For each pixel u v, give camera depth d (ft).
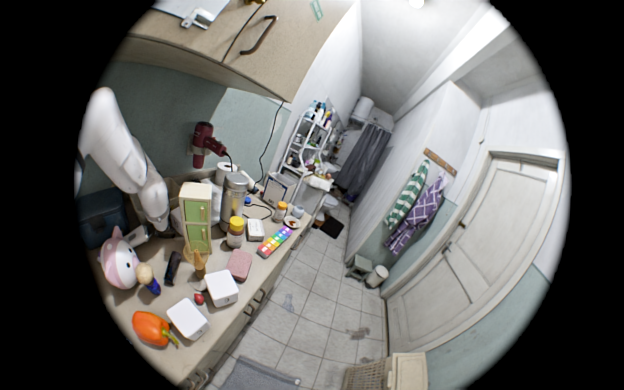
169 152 1.182
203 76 0.953
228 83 1.168
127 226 0.461
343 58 4.238
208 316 0.555
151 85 0.512
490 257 1.545
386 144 10.577
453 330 1.107
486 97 2.454
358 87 9.015
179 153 1.352
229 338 1.005
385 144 10.500
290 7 0.494
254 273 1.149
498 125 1.984
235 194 1.207
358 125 11.827
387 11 1.997
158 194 0.552
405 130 7.205
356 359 1.933
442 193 4.147
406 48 3.399
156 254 0.625
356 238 6.204
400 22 2.239
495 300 0.703
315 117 4.208
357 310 3.664
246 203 2.031
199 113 1.373
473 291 1.477
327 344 2.300
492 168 2.347
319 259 5.380
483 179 2.642
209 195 0.865
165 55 0.259
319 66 3.350
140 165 0.350
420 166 4.035
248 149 2.861
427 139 3.920
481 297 1.162
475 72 2.037
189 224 0.803
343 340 2.506
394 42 3.419
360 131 13.086
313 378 1.253
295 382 1.050
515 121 1.215
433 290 2.734
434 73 3.691
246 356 1.319
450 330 1.265
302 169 4.732
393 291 4.246
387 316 3.606
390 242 4.952
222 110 1.723
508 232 1.288
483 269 1.577
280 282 3.719
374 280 4.728
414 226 4.342
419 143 4.450
